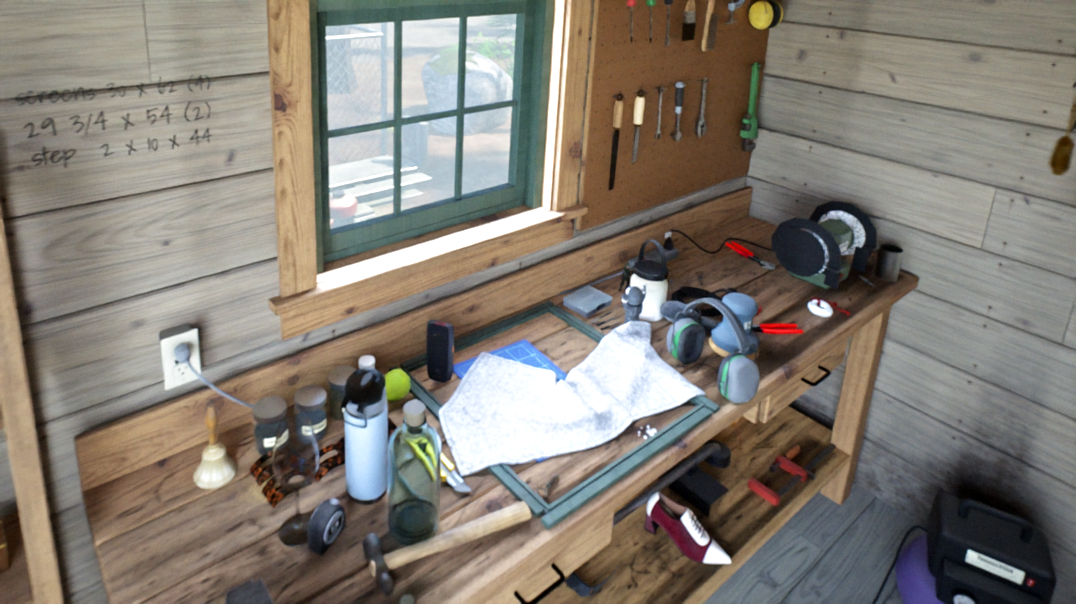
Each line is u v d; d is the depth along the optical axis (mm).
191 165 1310
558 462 1390
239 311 1444
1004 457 2097
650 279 1879
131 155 1238
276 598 1093
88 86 1169
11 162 1125
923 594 1897
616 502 1320
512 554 1181
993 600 1771
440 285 1792
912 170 2196
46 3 1104
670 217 2332
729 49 2342
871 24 2236
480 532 1202
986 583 1796
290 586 1113
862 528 2308
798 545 2237
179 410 1367
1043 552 1814
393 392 1528
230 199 1375
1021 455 2061
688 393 1587
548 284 1999
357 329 1651
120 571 1131
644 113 2127
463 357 1726
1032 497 2052
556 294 2033
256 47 1336
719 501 2134
